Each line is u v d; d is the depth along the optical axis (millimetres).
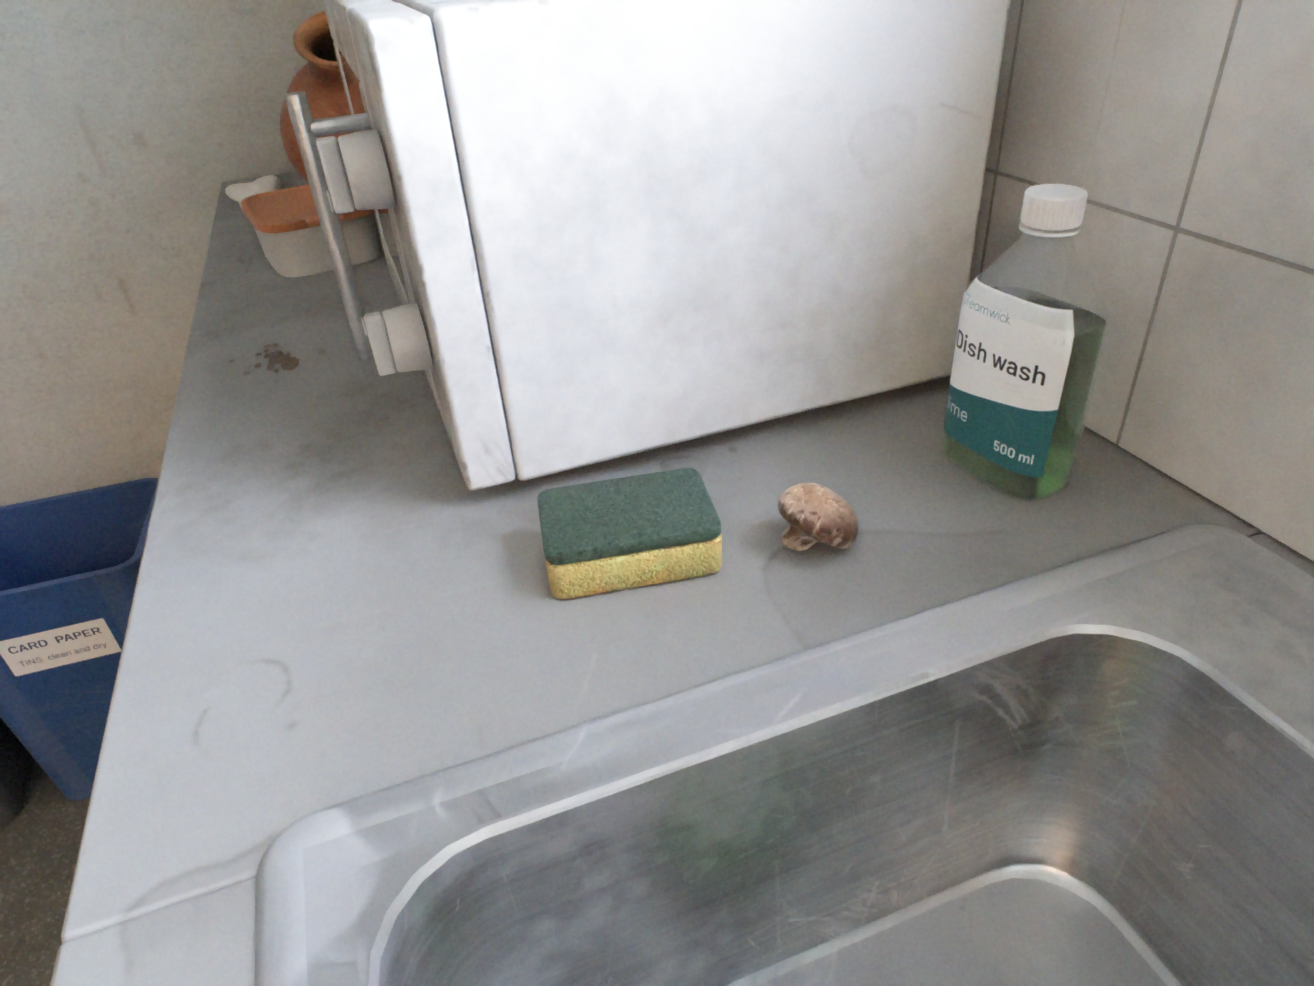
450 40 396
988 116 518
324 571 492
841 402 593
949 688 405
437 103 409
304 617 459
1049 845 489
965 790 450
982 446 511
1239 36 414
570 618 446
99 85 1220
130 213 1312
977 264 629
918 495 519
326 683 418
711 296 513
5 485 1448
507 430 516
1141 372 516
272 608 467
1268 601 422
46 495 1480
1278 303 428
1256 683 380
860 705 387
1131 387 526
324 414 655
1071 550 467
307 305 854
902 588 450
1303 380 426
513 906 366
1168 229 475
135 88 1236
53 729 1393
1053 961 454
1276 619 412
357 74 519
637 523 457
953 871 483
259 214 927
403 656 430
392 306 838
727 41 441
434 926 339
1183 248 470
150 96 1247
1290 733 359
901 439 574
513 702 400
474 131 420
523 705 398
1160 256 484
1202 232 457
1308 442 431
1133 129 480
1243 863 391
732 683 396
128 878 336
